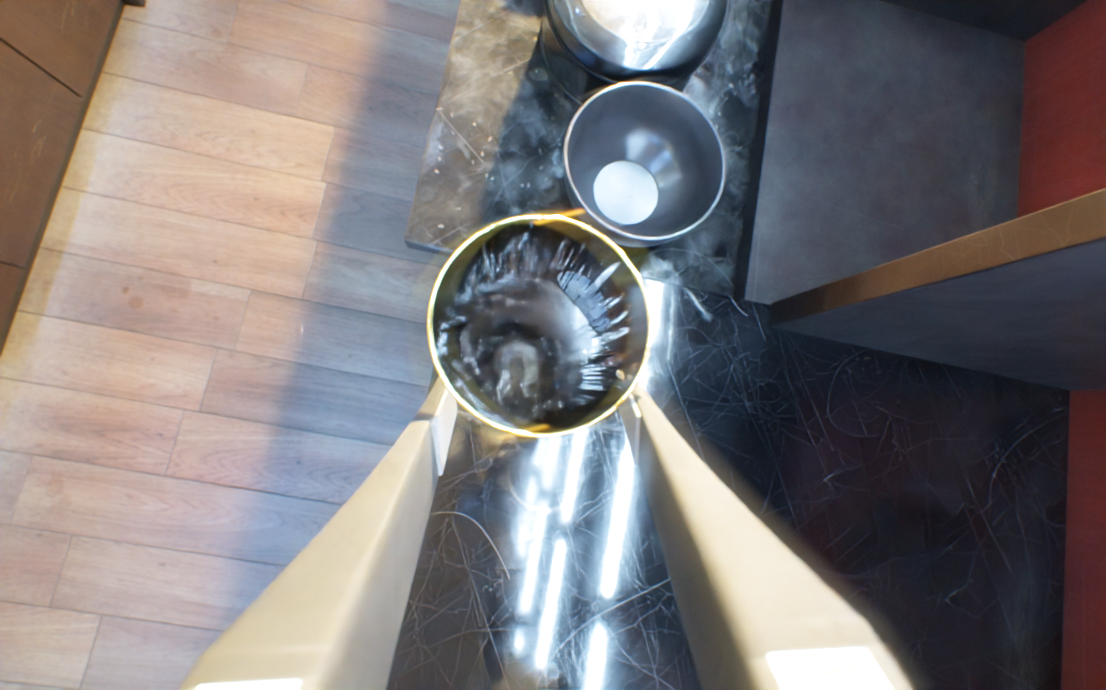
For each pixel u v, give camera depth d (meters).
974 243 0.217
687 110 0.401
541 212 0.440
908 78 0.478
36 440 1.053
